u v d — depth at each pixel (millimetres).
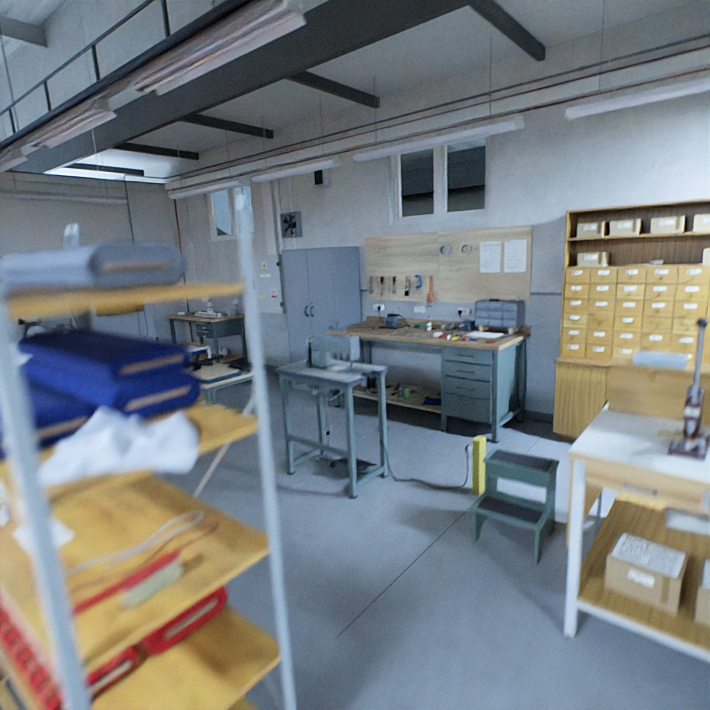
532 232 4321
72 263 1216
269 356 7127
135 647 1501
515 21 3453
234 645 1490
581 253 3852
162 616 1115
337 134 5504
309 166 4737
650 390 2192
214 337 6964
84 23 8649
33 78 10521
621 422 2160
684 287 3409
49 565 908
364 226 5518
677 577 1893
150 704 1305
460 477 3586
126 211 7497
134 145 6498
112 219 7345
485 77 4315
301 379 3461
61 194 6062
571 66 3864
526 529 2893
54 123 4159
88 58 8807
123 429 1175
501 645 2063
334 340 3417
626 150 3738
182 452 1097
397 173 5202
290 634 2179
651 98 2905
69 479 1003
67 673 955
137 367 1306
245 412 1366
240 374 4484
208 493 3528
